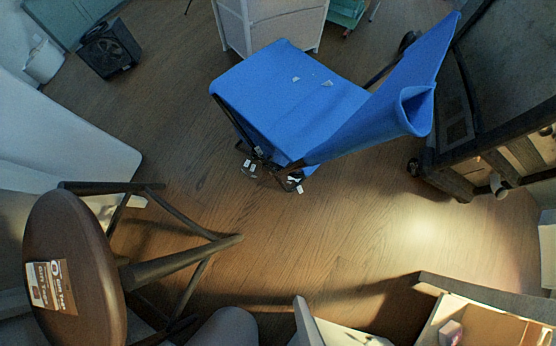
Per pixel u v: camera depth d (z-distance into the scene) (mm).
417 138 686
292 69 376
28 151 176
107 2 928
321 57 791
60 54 844
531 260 473
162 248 555
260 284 536
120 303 143
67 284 124
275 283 537
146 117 693
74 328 106
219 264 550
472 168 406
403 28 959
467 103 368
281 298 524
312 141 319
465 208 601
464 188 476
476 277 504
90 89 766
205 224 583
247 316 474
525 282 434
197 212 593
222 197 608
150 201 598
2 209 123
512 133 196
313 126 331
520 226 557
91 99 741
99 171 433
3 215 125
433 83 59
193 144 658
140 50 803
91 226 156
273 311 510
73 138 296
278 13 483
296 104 351
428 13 1163
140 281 171
